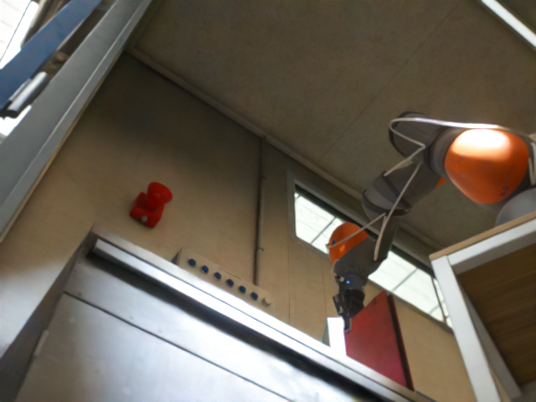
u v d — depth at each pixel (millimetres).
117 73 2518
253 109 2897
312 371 1191
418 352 2406
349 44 2719
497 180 1207
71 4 1320
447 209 3208
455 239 3317
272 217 2457
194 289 1101
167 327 1036
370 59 2757
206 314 1120
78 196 1820
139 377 925
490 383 732
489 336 1003
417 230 3269
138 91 2519
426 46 2721
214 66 2780
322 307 2210
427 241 3288
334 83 2822
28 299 1446
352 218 2970
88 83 1107
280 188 2688
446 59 2754
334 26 2674
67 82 1092
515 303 993
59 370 849
